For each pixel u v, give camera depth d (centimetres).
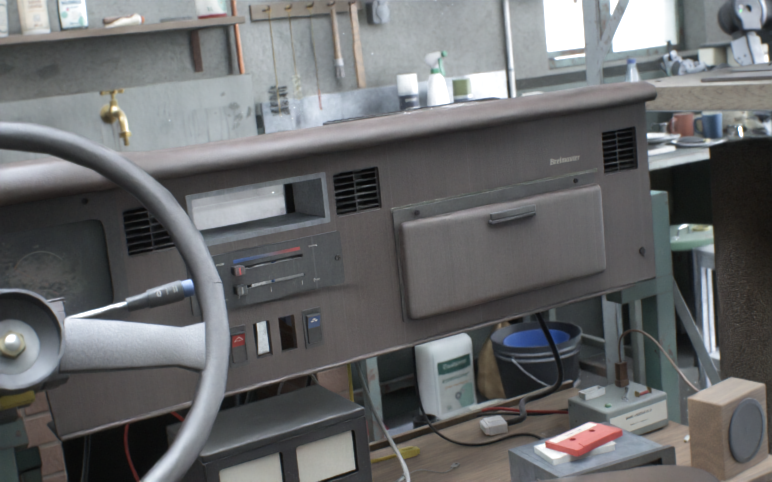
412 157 147.2
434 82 348.3
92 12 303.9
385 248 146.3
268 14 324.3
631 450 153.0
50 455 259.2
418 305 146.9
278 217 146.2
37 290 123.4
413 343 149.3
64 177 116.6
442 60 363.8
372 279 145.7
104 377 128.4
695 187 405.2
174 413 155.9
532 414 185.8
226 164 130.9
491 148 153.7
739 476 153.5
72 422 127.0
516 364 339.3
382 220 145.7
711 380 180.3
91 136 302.8
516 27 377.9
